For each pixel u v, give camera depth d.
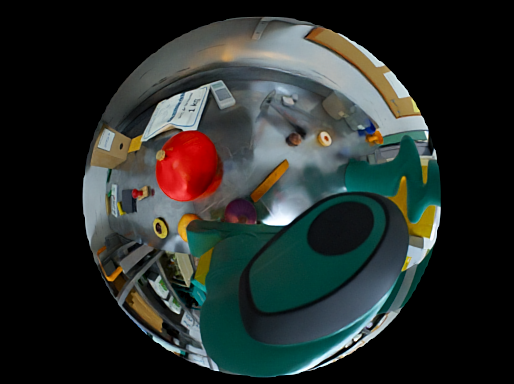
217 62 0.168
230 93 0.269
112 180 0.164
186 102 0.232
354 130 0.398
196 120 0.263
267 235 0.207
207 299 0.056
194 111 0.255
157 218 0.254
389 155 0.888
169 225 0.275
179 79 0.165
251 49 0.122
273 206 0.330
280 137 0.327
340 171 0.373
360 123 0.417
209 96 0.276
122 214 0.204
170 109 0.218
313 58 0.132
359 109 0.337
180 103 0.228
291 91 0.329
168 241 0.274
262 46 0.105
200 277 0.091
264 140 0.318
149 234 0.255
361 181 0.306
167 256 0.832
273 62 0.207
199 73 0.185
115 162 0.136
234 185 0.309
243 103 0.301
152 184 0.257
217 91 0.256
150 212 0.257
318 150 0.352
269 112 0.317
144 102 0.138
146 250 0.351
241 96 0.297
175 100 0.216
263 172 0.321
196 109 0.256
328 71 0.184
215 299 0.053
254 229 0.219
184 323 0.265
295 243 0.050
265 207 0.326
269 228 0.230
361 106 0.324
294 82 0.305
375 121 0.379
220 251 0.113
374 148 0.446
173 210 0.278
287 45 0.086
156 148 0.252
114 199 0.169
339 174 0.372
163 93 0.186
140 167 0.238
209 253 0.125
